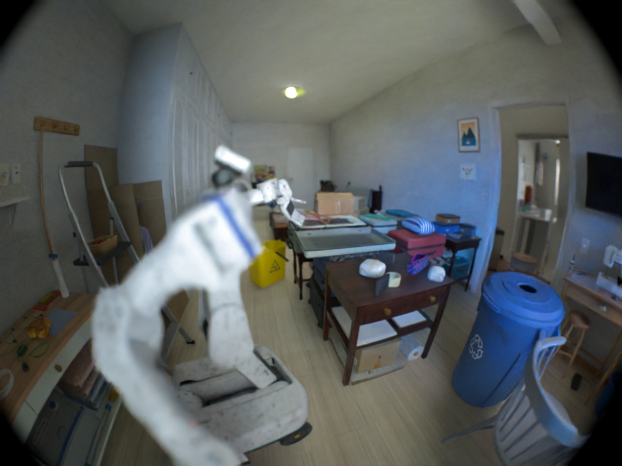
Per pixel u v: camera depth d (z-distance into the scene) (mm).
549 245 2371
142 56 1273
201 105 2512
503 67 1087
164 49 1319
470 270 1960
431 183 2679
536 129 1717
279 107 4899
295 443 732
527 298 608
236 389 832
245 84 3297
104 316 224
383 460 577
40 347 285
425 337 1459
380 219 2219
